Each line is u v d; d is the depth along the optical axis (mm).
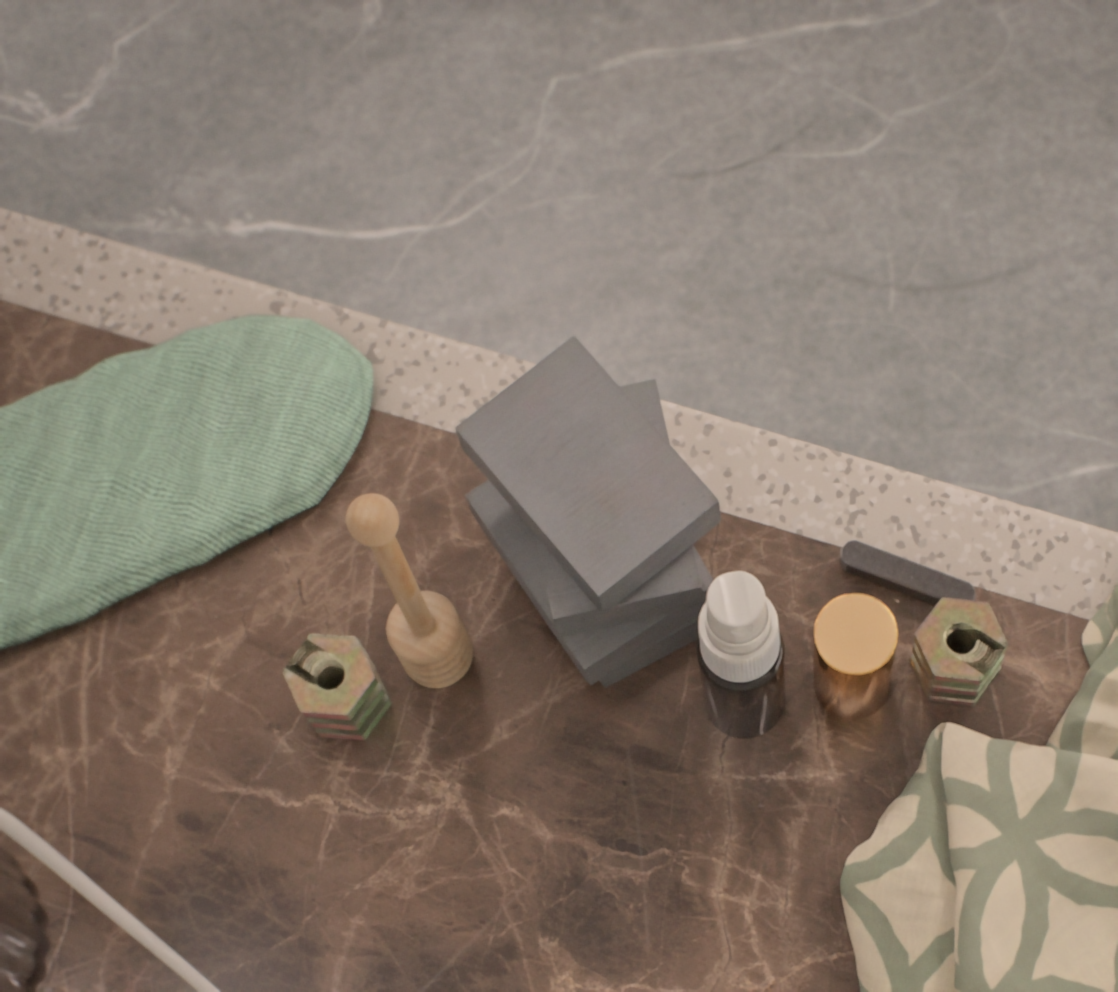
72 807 617
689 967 604
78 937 608
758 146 1607
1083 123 1608
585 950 605
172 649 627
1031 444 1550
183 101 1622
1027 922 587
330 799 616
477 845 612
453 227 1595
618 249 1589
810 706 621
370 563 632
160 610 630
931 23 1628
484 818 614
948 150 1604
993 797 589
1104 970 590
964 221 1591
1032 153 1602
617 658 601
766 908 607
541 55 1627
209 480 630
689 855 611
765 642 553
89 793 617
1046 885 589
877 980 591
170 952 520
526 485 573
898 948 591
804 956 604
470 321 1577
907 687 621
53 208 1603
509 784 616
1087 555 633
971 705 618
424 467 639
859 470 641
